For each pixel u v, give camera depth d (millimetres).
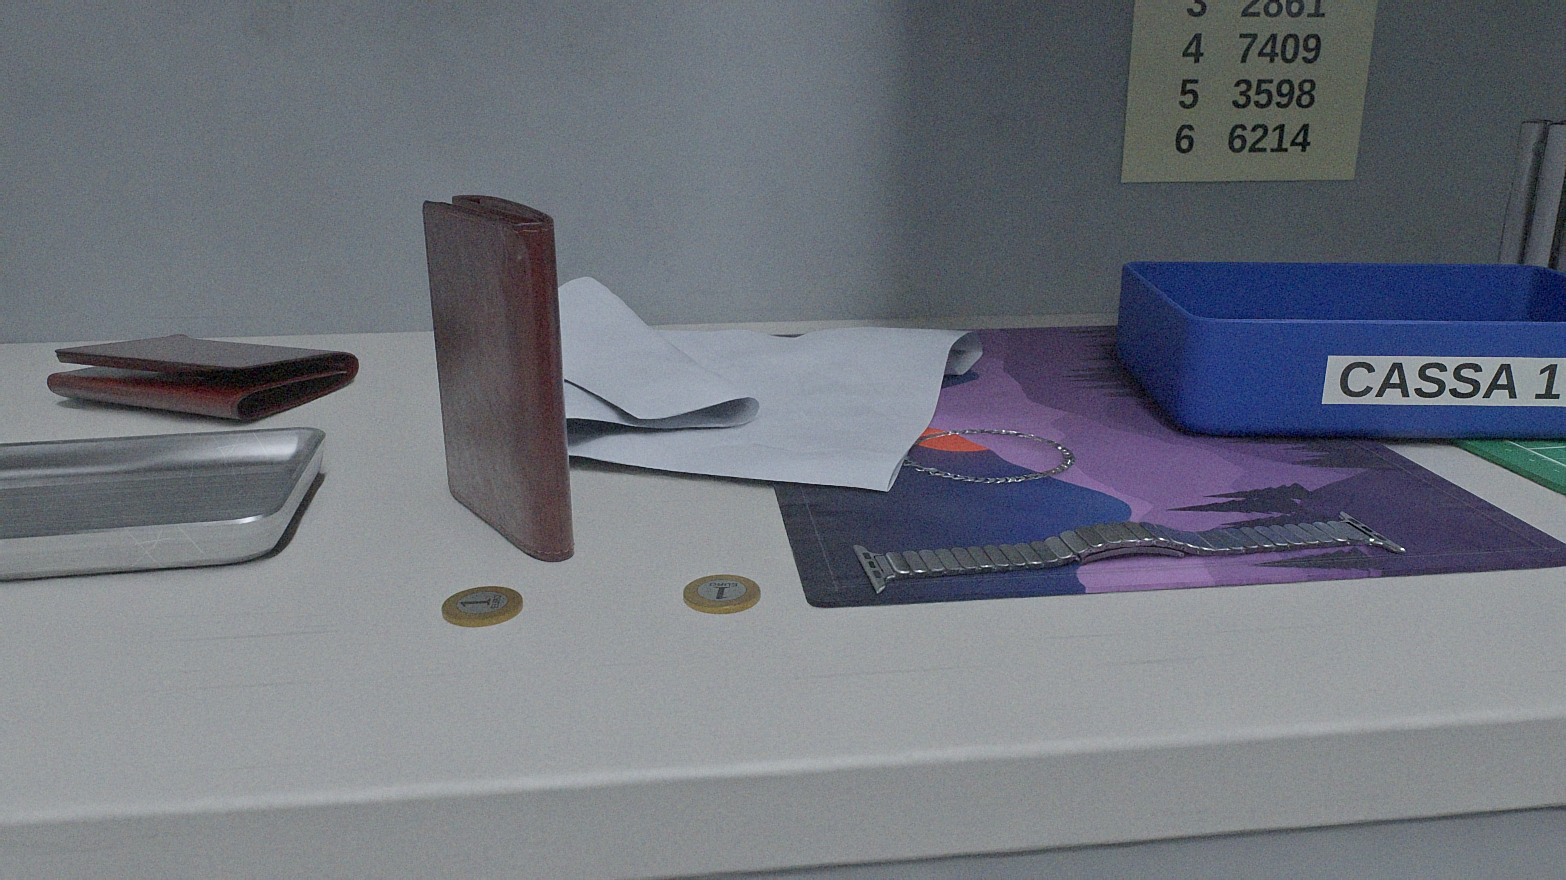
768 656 322
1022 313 740
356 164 667
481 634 335
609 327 573
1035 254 729
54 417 535
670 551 390
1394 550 378
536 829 271
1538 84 734
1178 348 494
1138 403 543
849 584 359
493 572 374
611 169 685
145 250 668
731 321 720
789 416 519
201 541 369
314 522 414
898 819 281
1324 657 321
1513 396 477
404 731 287
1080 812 287
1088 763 283
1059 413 528
